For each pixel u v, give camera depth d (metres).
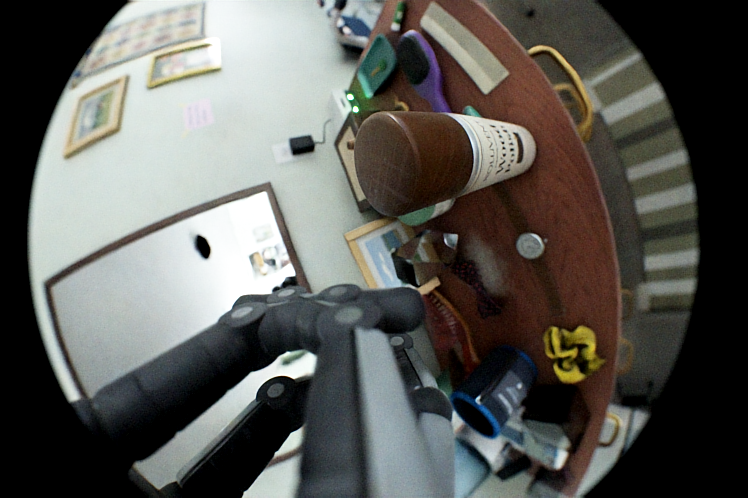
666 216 0.247
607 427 0.359
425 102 0.264
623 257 0.432
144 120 0.324
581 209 0.138
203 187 0.387
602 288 0.131
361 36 0.553
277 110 0.495
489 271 0.280
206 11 0.413
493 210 0.242
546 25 0.346
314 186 0.501
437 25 0.173
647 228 0.324
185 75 0.373
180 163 0.367
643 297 0.356
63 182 0.191
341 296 0.060
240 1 0.500
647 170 0.279
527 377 0.219
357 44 0.463
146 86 0.312
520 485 0.406
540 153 0.159
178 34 0.361
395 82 0.294
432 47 0.202
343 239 0.507
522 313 0.241
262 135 0.466
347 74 0.631
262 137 0.465
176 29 0.356
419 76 0.229
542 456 0.170
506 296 0.262
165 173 0.347
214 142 0.410
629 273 0.413
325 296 0.061
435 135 0.082
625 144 0.324
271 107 0.489
